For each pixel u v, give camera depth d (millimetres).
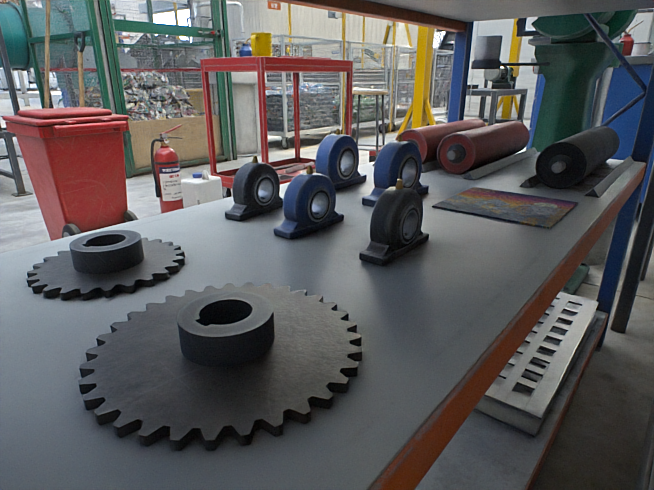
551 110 1534
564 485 882
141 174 3678
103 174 1955
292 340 351
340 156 831
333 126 5444
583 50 1396
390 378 320
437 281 471
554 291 514
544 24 1347
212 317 361
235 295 368
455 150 967
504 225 649
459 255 540
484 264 514
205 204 756
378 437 267
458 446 819
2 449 259
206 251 552
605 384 1172
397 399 299
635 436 1002
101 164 1936
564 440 991
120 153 1987
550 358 994
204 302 357
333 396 302
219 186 2407
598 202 768
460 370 328
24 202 2873
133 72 4127
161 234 612
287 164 3292
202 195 2325
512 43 5589
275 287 458
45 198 1952
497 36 1415
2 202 2873
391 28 10424
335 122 5923
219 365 318
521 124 1211
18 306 420
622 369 1232
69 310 413
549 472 911
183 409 278
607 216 744
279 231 598
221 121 4114
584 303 1236
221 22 3902
